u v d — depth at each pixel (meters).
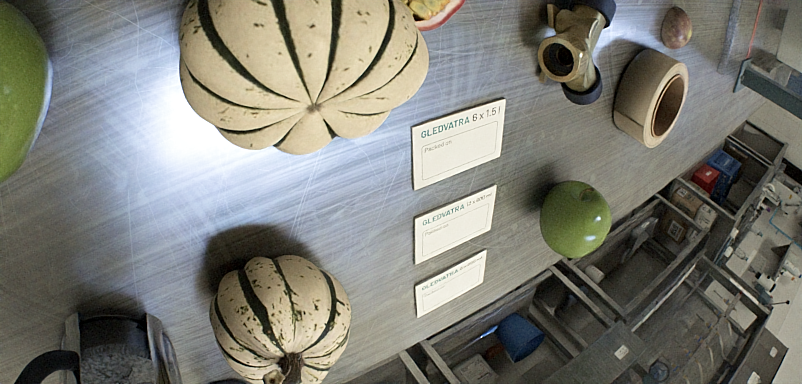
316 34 0.129
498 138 0.335
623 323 1.809
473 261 0.421
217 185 0.233
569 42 0.256
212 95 0.143
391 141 0.284
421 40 0.178
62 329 0.214
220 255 0.261
